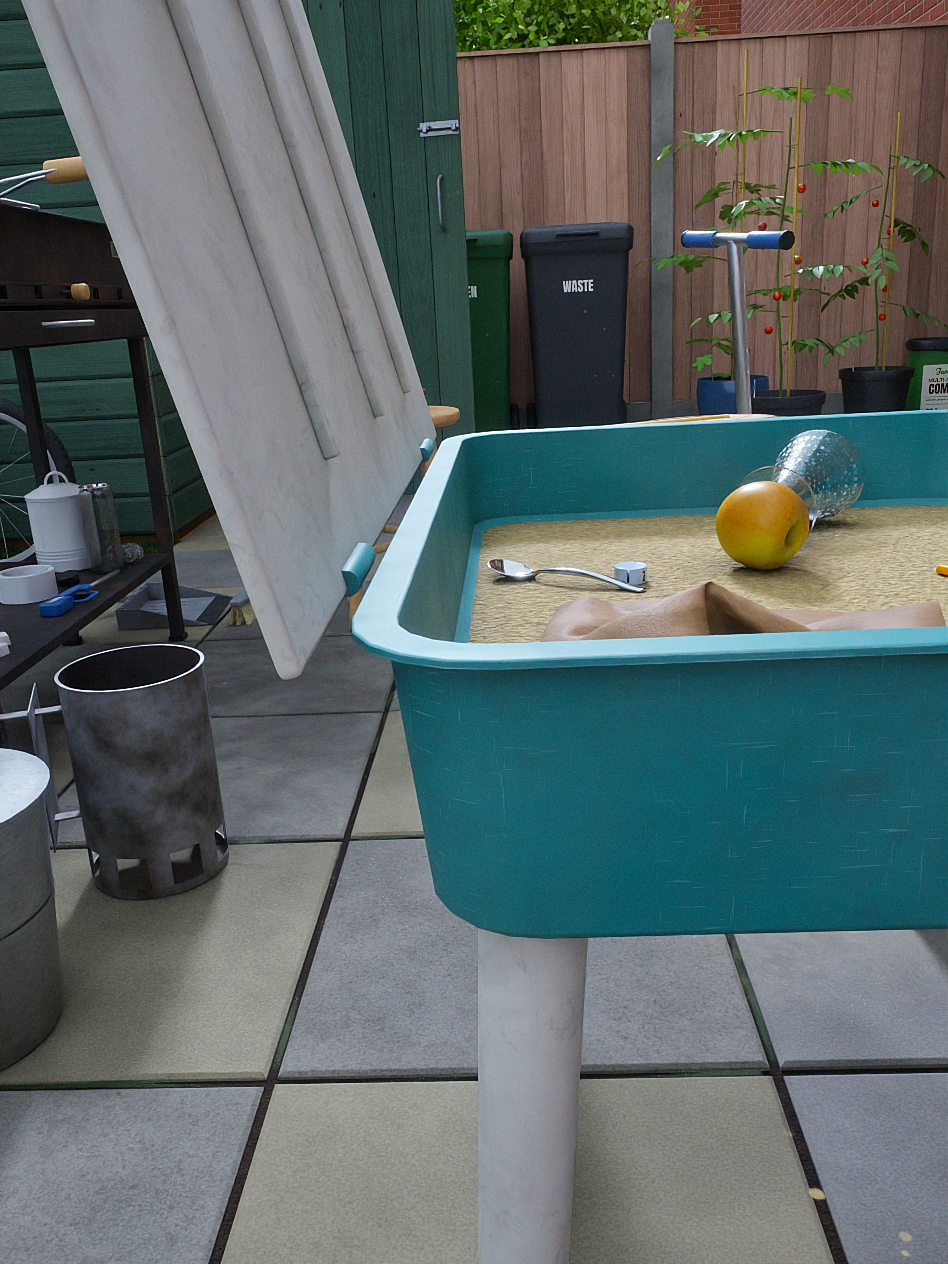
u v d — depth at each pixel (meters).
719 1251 0.771
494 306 4.564
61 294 1.735
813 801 0.425
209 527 3.535
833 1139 0.866
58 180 1.428
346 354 0.681
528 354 5.252
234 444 0.388
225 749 1.713
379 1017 1.045
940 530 0.939
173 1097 0.955
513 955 0.485
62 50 0.332
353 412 0.648
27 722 1.884
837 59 4.811
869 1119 0.885
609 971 1.097
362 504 0.596
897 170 4.942
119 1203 0.843
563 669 0.406
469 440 1.044
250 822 1.461
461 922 1.199
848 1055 0.958
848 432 1.051
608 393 4.685
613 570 0.861
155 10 0.448
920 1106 0.896
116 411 3.194
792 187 4.983
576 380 4.669
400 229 3.460
